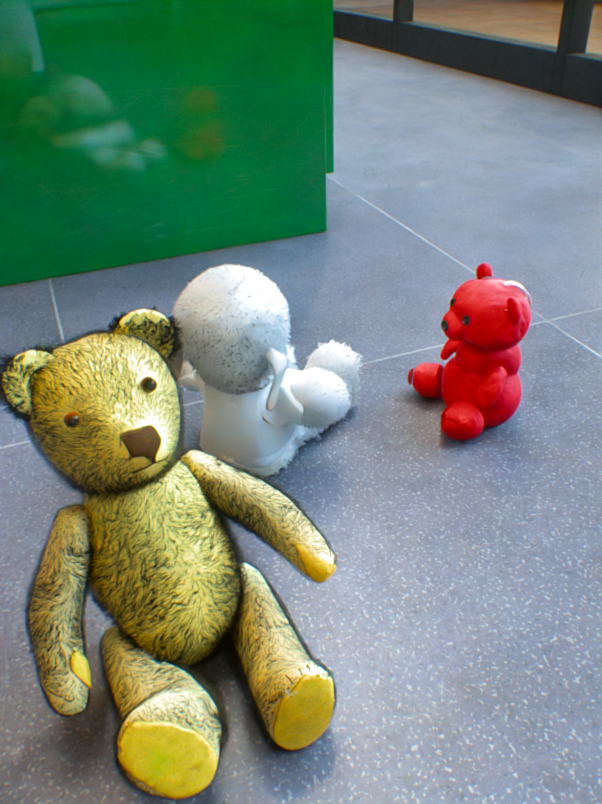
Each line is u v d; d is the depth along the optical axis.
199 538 0.453
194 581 0.453
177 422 0.438
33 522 0.636
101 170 1.037
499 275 1.055
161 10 0.959
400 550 0.596
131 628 0.450
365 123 1.902
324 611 0.544
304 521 0.473
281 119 1.097
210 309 0.573
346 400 0.656
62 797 0.430
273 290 0.602
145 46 0.975
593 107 2.002
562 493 0.649
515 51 2.267
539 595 0.551
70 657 0.429
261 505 0.471
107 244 1.097
